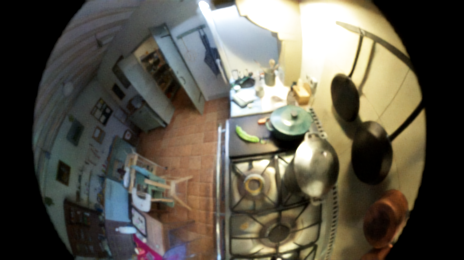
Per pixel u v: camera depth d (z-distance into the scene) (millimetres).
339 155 345
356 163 173
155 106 1916
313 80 478
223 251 466
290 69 648
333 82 273
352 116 205
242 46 767
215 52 1395
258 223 431
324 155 279
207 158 1685
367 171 97
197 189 1463
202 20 820
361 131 145
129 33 489
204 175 1555
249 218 461
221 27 575
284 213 419
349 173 237
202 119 2139
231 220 465
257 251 296
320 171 259
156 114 2109
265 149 596
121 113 2106
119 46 583
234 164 600
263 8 240
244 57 882
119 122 2039
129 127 2360
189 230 1112
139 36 680
